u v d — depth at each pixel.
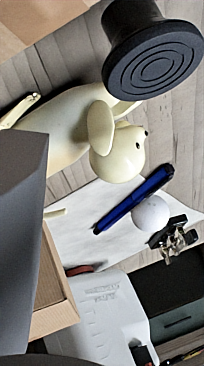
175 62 0.277
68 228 0.610
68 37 0.324
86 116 0.355
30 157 0.129
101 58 0.355
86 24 0.320
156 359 0.724
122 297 0.737
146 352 0.706
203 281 3.199
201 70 0.413
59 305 0.456
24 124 0.363
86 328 0.678
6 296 0.133
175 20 0.257
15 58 0.324
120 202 0.595
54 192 0.513
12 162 0.125
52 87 0.363
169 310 2.547
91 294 0.711
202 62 0.404
